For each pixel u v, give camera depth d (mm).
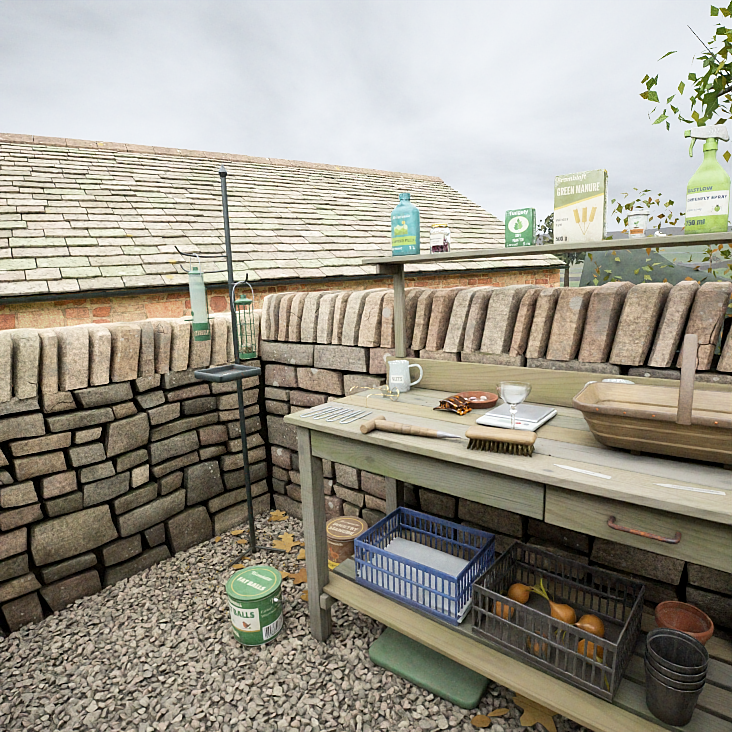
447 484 1206
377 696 1420
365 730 1307
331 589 1614
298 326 2346
